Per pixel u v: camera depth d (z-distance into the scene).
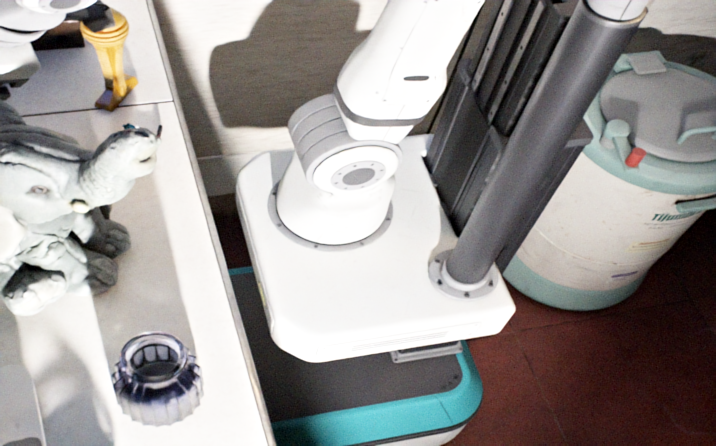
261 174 1.194
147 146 0.671
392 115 0.941
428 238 1.161
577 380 1.899
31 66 0.773
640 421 1.857
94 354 0.832
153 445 0.785
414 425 1.563
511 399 1.853
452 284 1.106
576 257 1.806
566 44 0.724
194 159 0.992
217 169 1.846
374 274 1.116
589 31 0.696
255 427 0.806
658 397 1.897
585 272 1.847
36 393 0.802
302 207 1.088
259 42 1.524
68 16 0.786
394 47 0.864
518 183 0.890
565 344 1.951
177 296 0.881
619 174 1.542
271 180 1.190
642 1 0.667
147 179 0.966
